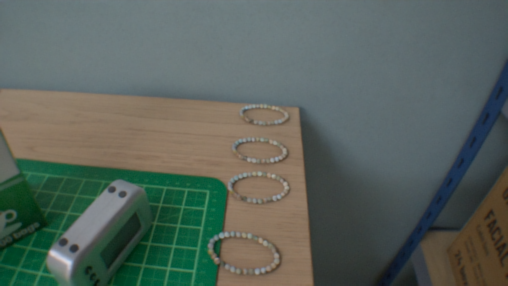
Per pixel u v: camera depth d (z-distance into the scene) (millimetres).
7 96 537
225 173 436
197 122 508
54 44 521
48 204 379
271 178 433
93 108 522
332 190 700
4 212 309
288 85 549
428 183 675
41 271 317
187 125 502
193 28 496
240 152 465
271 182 428
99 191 399
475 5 443
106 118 505
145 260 337
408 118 576
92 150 453
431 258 685
